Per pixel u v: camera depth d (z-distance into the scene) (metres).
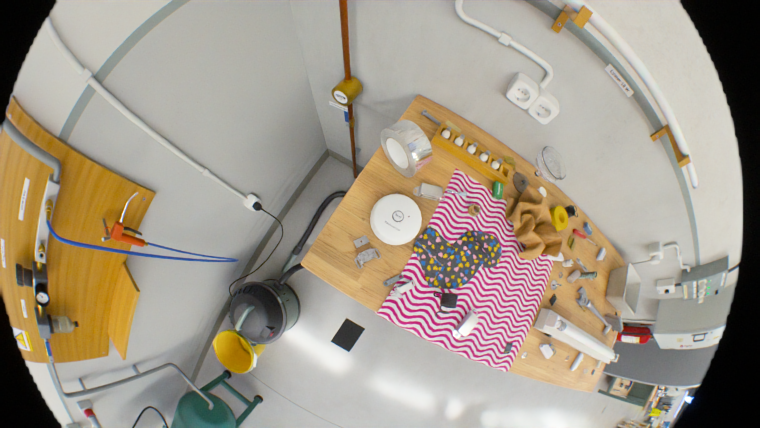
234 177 0.721
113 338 0.240
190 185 0.528
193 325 0.797
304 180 1.323
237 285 1.135
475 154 0.484
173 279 0.584
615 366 0.576
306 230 1.280
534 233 0.390
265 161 0.857
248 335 0.753
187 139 0.438
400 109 0.689
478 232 0.456
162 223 0.465
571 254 0.445
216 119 0.500
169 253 0.532
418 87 0.555
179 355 0.709
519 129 0.460
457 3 0.257
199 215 0.624
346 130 1.027
